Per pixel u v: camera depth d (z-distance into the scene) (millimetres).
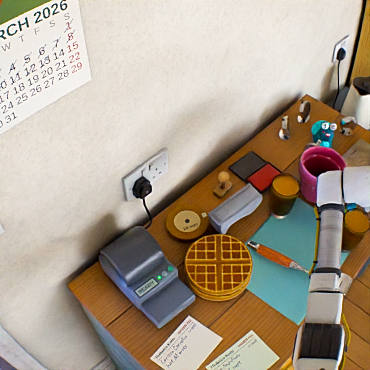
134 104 931
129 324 992
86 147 894
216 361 912
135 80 891
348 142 1374
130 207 1142
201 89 1084
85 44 735
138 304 982
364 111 1570
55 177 873
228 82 1159
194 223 1163
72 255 1066
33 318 1090
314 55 1496
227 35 1037
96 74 803
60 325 1215
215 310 1007
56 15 655
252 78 1244
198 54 996
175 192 1274
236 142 1391
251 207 1146
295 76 1464
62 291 1122
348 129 1391
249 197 1146
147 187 1071
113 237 1161
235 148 1409
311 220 1169
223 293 1002
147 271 1003
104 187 1013
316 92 1707
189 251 1084
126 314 1012
